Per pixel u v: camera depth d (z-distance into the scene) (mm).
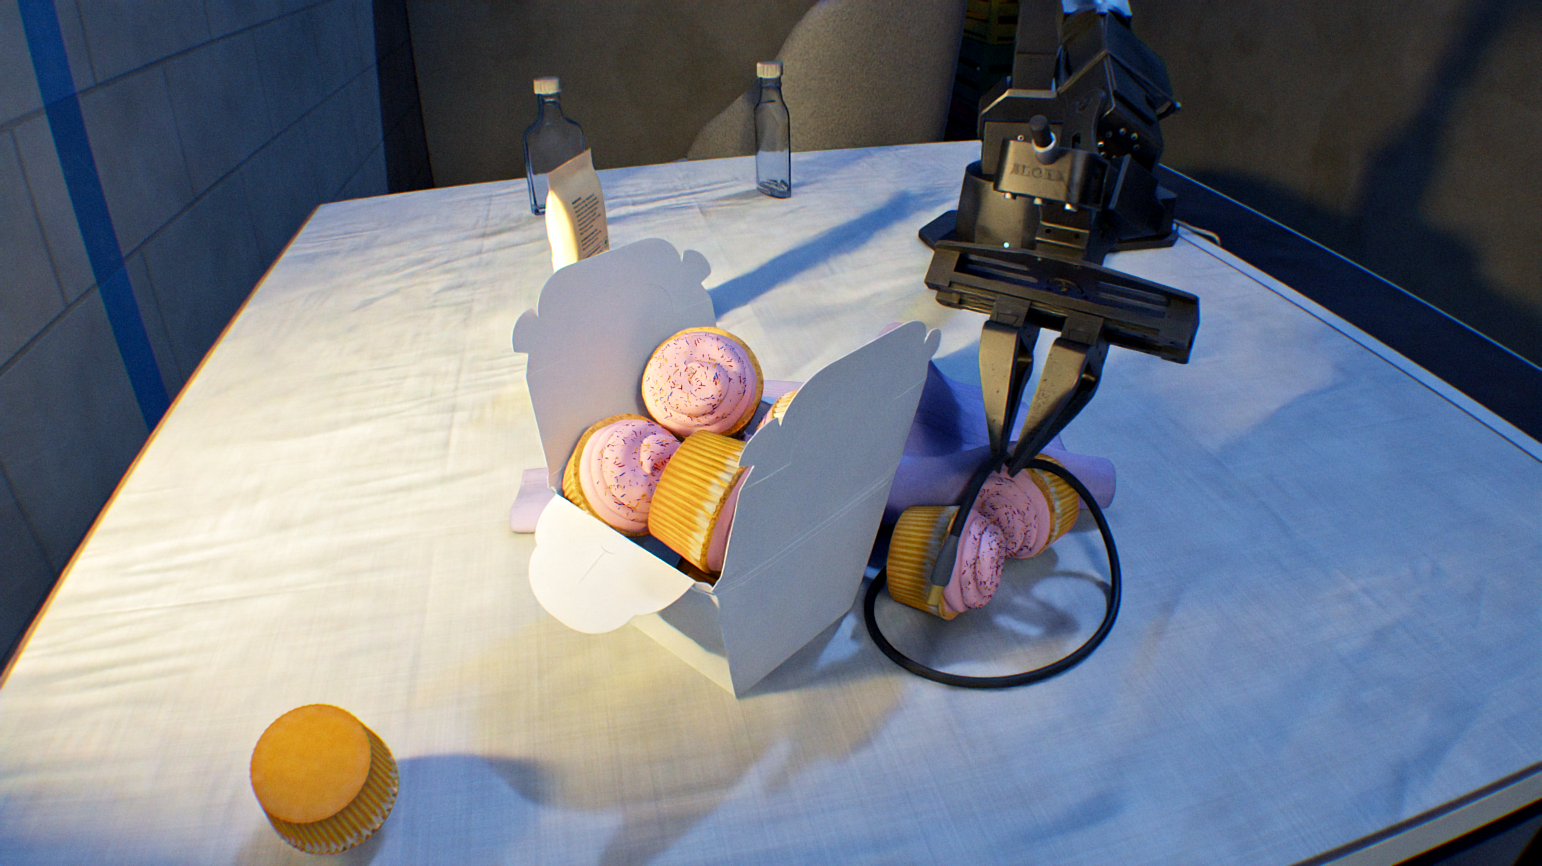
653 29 3002
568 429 472
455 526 594
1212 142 3794
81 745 425
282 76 1599
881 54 1878
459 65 2940
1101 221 485
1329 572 519
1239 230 3374
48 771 408
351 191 2049
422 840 386
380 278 1006
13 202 764
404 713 453
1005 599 517
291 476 652
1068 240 475
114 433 934
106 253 944
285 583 545
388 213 1231
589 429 453
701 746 434
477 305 921
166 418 738
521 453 671
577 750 432
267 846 379
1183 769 405
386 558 566
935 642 490
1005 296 504
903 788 408
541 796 409
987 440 634
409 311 916
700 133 2070
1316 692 438
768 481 369
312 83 1786
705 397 451
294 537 586
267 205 1492
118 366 956
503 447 679
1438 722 411
